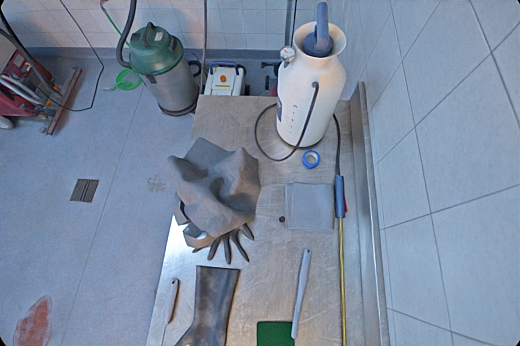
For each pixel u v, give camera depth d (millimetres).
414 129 469
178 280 663
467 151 332
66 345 1364
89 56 2238
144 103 2008
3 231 1641
